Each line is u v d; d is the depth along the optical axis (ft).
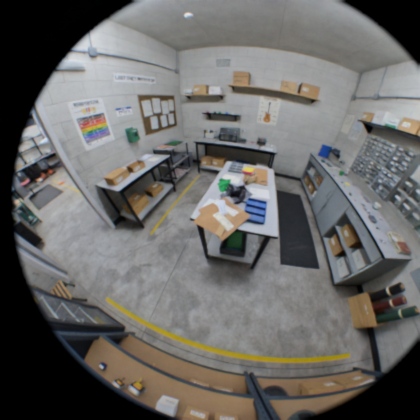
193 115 8.914
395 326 1.839
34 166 6.425
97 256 3.986
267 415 0.687
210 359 2.371
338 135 7.575
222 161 9.702
